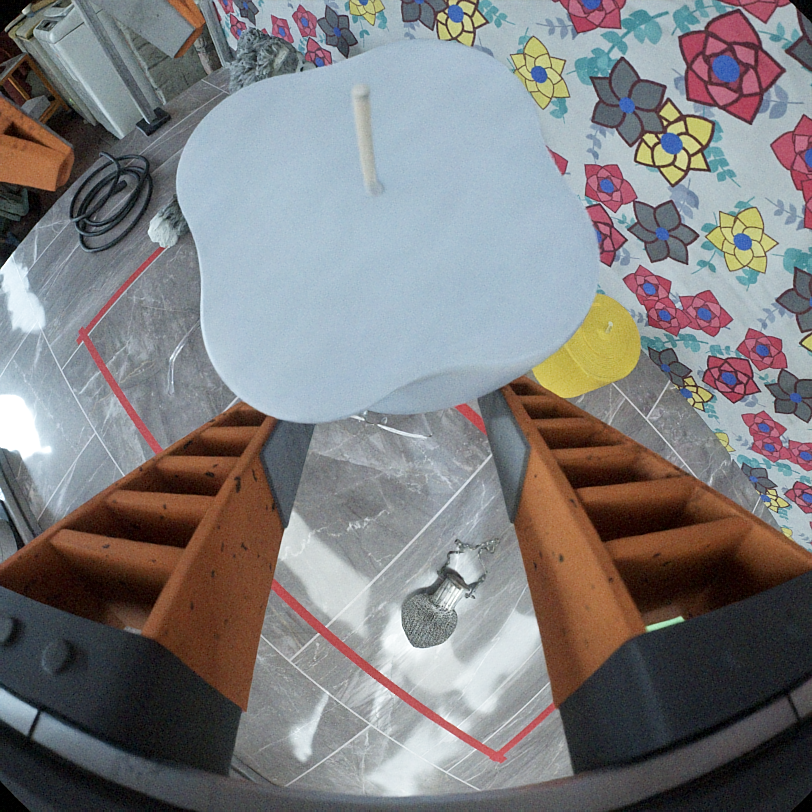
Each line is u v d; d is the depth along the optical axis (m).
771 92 0.124
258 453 0.065
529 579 0.064
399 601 0.394
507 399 0.082
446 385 0.058
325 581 0.394
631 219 0.318
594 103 0.243
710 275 0.288
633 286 0.387
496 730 0.367
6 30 0.782
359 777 0.347
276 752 0.348
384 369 0.050
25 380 0.413
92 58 0.911
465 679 0.379
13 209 1.353
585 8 0.170
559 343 0.050
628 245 0.348
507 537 0.410
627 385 0.446
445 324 0.050
